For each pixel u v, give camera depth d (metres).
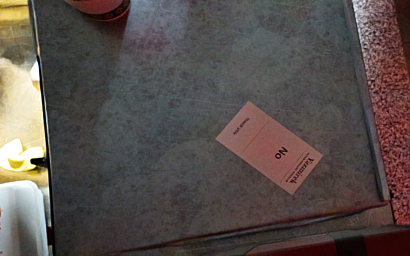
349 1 0.472
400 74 0.885
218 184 0.449
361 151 0.466
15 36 0.845
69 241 0.431
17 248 0.712
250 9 0.486
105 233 0.434
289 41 0.482
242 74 0.472
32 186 0.762
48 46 0.463
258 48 0.478
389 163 0.851
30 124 0.818
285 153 0.459
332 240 0.524
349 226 0.824
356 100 0.476
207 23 0.479
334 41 0.486
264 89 0.471
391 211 0.834
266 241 0.808
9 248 0.710
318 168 0.459
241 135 0.459
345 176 0.460
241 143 0.458
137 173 0.446
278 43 0.481
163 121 0.457
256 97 0.468
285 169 0.456
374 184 0.460
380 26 0.901
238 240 0.805
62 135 0.448
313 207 0.452
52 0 0.472
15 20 0.850
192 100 0.463
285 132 0.463
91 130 0.451
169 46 0.472
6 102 0.822
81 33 0.468
